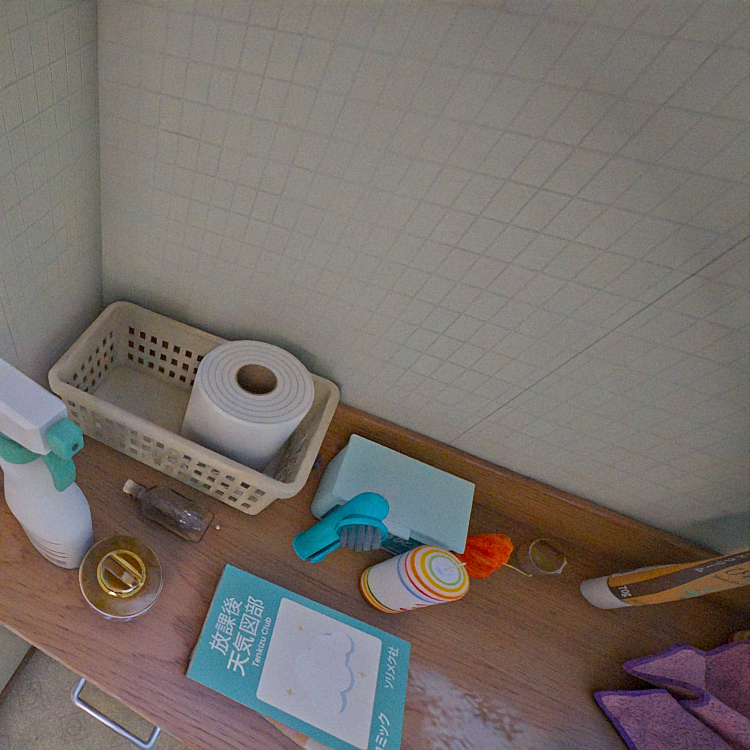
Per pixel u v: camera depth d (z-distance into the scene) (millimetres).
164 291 419
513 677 336
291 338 387
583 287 254
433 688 331
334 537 330
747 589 343
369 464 370
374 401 396
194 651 325
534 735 316
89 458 433
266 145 278
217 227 339
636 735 310
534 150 220
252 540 391
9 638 812
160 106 292
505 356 307
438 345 325
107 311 421
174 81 276
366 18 214
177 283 403
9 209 282
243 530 396
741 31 168
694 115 188
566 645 350
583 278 251
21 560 377
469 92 216
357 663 313
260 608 332
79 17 258
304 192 289
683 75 182
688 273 227
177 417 459
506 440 359
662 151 200
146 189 344
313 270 328
